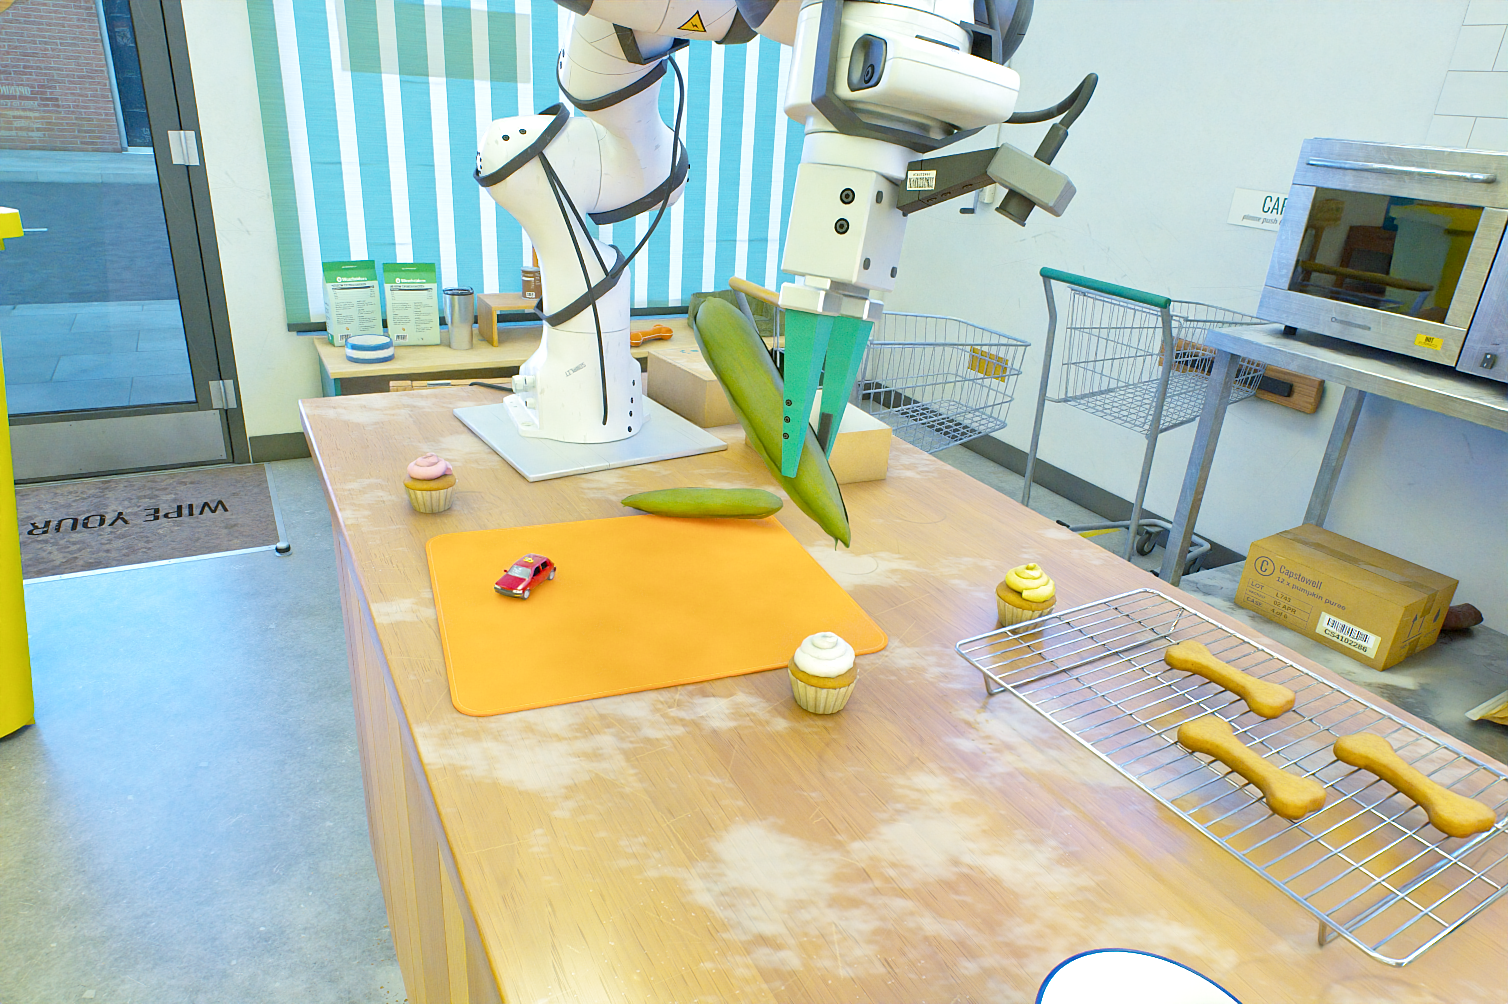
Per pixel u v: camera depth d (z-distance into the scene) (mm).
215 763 1970
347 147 3188
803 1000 506
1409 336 1965
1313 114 2659
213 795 1885
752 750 695
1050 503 3593
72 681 2191
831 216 471
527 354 3333
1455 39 2339
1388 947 566
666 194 1117
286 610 2534
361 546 948
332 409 1316
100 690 2167
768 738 710
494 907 549
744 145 3858
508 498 1080
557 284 1175
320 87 3088
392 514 1021
